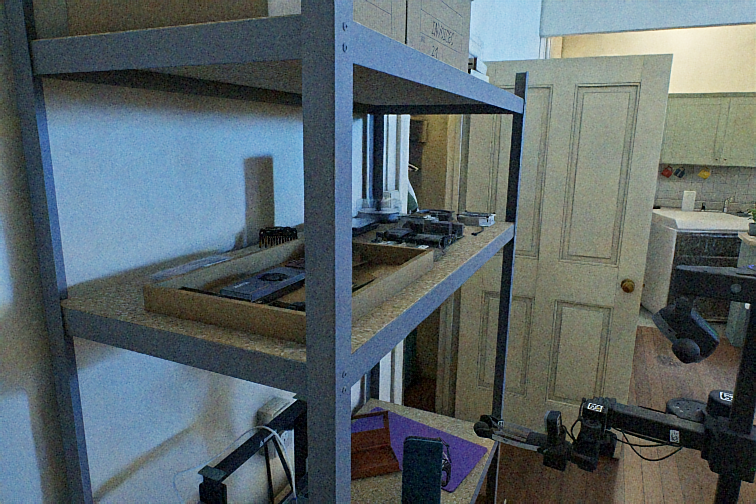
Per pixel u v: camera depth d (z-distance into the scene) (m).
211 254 1.021
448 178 2.809
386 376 1.972
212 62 0.511
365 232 1.262
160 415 0.943
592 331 2.628
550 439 1.221
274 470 1.316
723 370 3.788
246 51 0.492
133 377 0.878
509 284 1.508
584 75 2.410
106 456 0.845
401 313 0.689
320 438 0.540
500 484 2.497
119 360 0.848
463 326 2.890
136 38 0.547
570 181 2.536
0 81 0.642
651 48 5.738
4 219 0.664
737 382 1.050
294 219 1.279
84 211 0.764
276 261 0.926
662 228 4.820
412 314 0.724
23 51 0.620
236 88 0.998
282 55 0.476
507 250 1.491
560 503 2.372
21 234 0.685
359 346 0.576
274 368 0.554
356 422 1.621
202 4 0.555
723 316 4.722
